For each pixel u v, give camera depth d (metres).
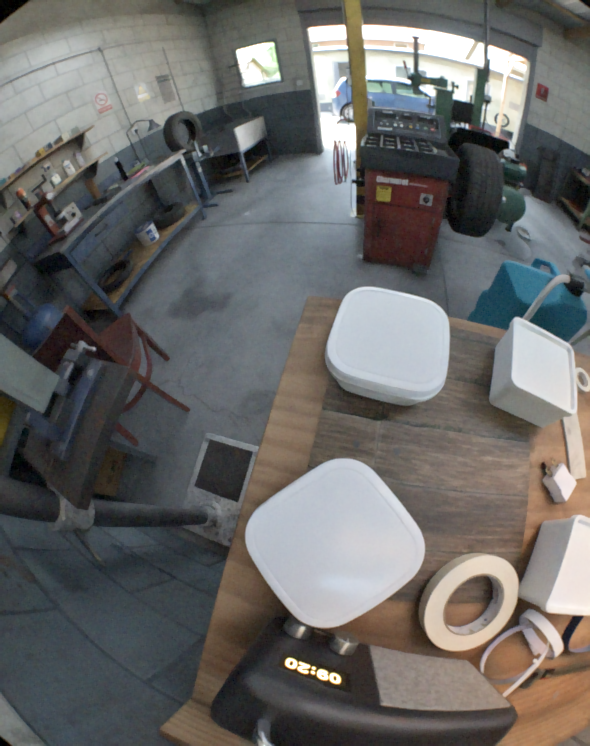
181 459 1.249
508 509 0.241
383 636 0.198
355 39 0.664
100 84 0.805
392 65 3.962
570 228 1.952
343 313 0.317
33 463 0.346
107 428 0.377
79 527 0.369
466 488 0.265
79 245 1.176
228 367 1.469
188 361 1.528
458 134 0.976
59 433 0.341
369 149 0.987
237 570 0.255
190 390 1.432
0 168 0.527
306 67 1.868
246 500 0.296
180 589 0.545
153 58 1.021
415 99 3.535
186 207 2.264
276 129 2.911
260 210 2.315
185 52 1.268
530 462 0.262
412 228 1.374
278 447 0.322
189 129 1.925
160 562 0.671
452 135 1.013
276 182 2.668
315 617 0.172
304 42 1.448
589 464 0.234
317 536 0.207
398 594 0.221
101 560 0.327
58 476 0.330
